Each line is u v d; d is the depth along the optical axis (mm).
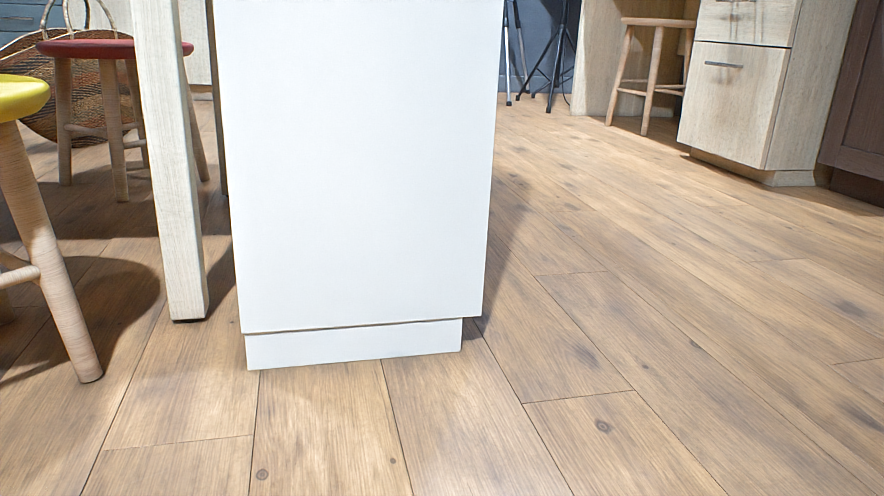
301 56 588
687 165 1876
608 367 741
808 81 1566
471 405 656
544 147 2039
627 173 1733
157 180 718
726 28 1727
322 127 617
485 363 738
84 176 1450
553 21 3500
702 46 1836
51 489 511
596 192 1519
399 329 728
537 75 3593
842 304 945
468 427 620
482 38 625
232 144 602
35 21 2407
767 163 1627
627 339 810
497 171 1682
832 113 1568
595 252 1116
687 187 1611
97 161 1594
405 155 650
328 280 680
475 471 559
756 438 621
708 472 571
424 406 650
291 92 598
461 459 574
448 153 661
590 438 612
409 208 672
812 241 1233
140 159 1635
